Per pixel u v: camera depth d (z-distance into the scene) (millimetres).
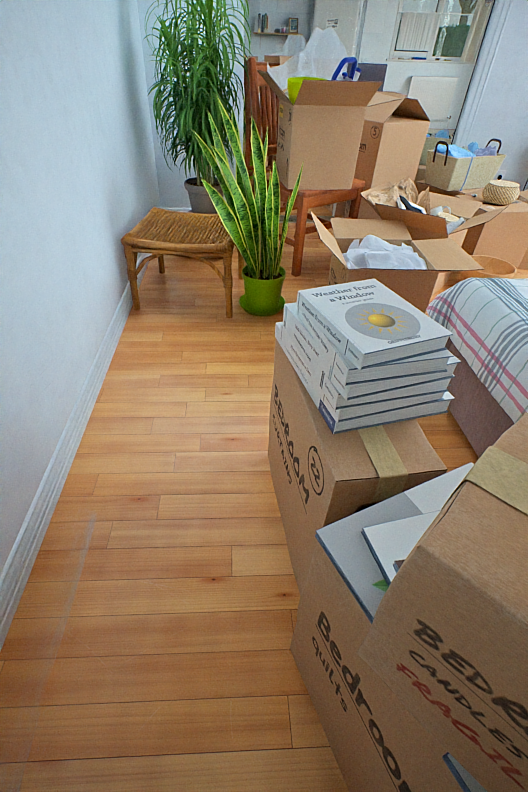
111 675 827
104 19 1654
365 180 2394
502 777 301
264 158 1630
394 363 573
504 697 258
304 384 795
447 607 262
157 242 1757
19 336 970
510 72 2516
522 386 1005
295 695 809
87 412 1381
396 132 2232
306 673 782
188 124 1959
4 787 698
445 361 599
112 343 1680
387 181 2401
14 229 952
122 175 1910
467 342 1226
